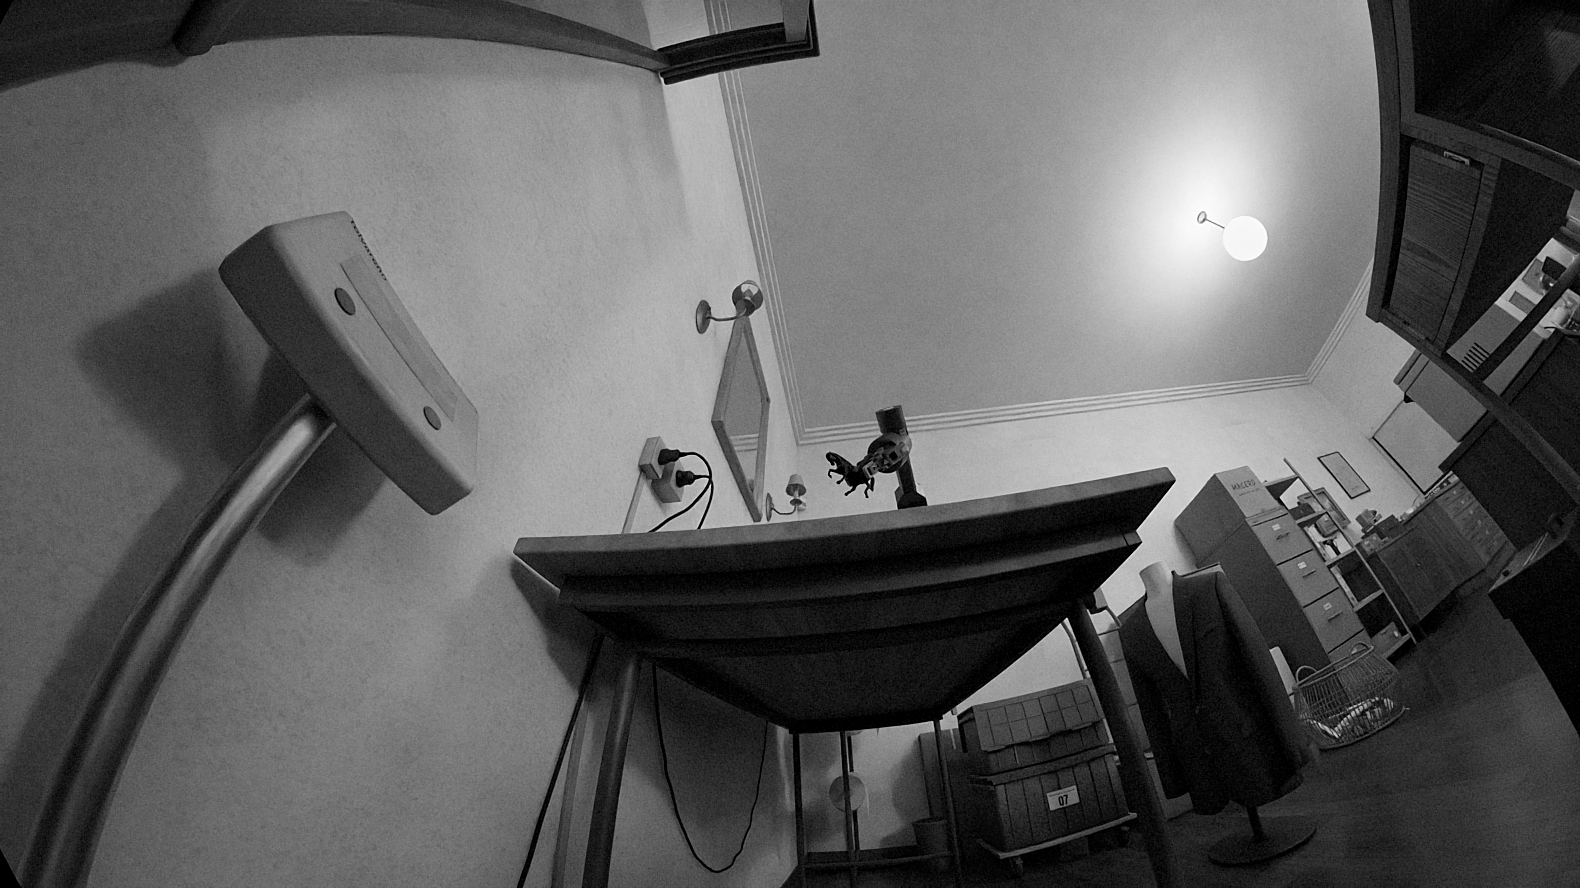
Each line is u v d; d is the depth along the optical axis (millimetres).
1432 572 1081
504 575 352
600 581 374
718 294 1418
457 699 251
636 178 754
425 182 258
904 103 1831
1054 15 1390
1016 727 1306
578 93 504
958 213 2303
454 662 261
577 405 535
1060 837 981
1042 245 2438
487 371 362
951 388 3356
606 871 228
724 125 1717
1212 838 629
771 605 351
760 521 1718
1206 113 1610
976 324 2908
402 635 218
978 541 356
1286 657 1333
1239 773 573
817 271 2583
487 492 349
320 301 114
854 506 3070
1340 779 471
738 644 401
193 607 57
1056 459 3118
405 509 247
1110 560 357
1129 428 3237
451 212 297
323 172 154
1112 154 1936
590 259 583
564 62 450
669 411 884
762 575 365
